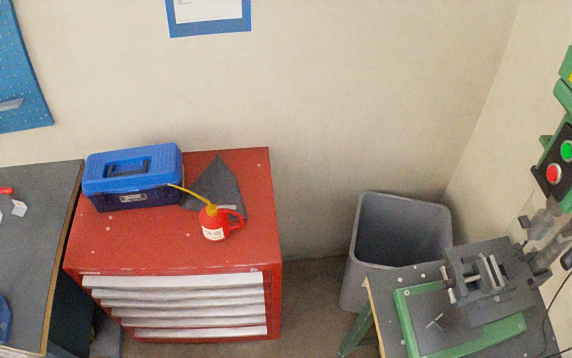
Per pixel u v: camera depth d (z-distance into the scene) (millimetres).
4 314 756
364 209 1593
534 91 941
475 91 1195
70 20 827
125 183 988
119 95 1049
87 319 1200
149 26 899
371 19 964
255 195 1140
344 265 1901
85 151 1195
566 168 397
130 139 1187
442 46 1045
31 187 1111
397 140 1343
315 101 1169
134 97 1065
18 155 1150
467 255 738
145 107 1100
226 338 1479
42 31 825
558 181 414
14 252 921
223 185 1151
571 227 585
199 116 1158
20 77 895
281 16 936
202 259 980
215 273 1002
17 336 734
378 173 1473
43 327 781
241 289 1052
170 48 962
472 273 702
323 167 1408
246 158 1247
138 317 1146
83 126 1112
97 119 1101
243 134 1239
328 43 1015
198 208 1083
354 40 1014
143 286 961
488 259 693
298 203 1558
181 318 1240
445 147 1403
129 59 963
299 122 1228
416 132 1322
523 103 1008
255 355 1555
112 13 845
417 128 1307
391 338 868
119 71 986
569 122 396
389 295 957
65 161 1205
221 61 1020
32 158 1174
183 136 1211
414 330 843
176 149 1066
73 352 1017
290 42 1000
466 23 982
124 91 1042
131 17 867
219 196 1125
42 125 1048
